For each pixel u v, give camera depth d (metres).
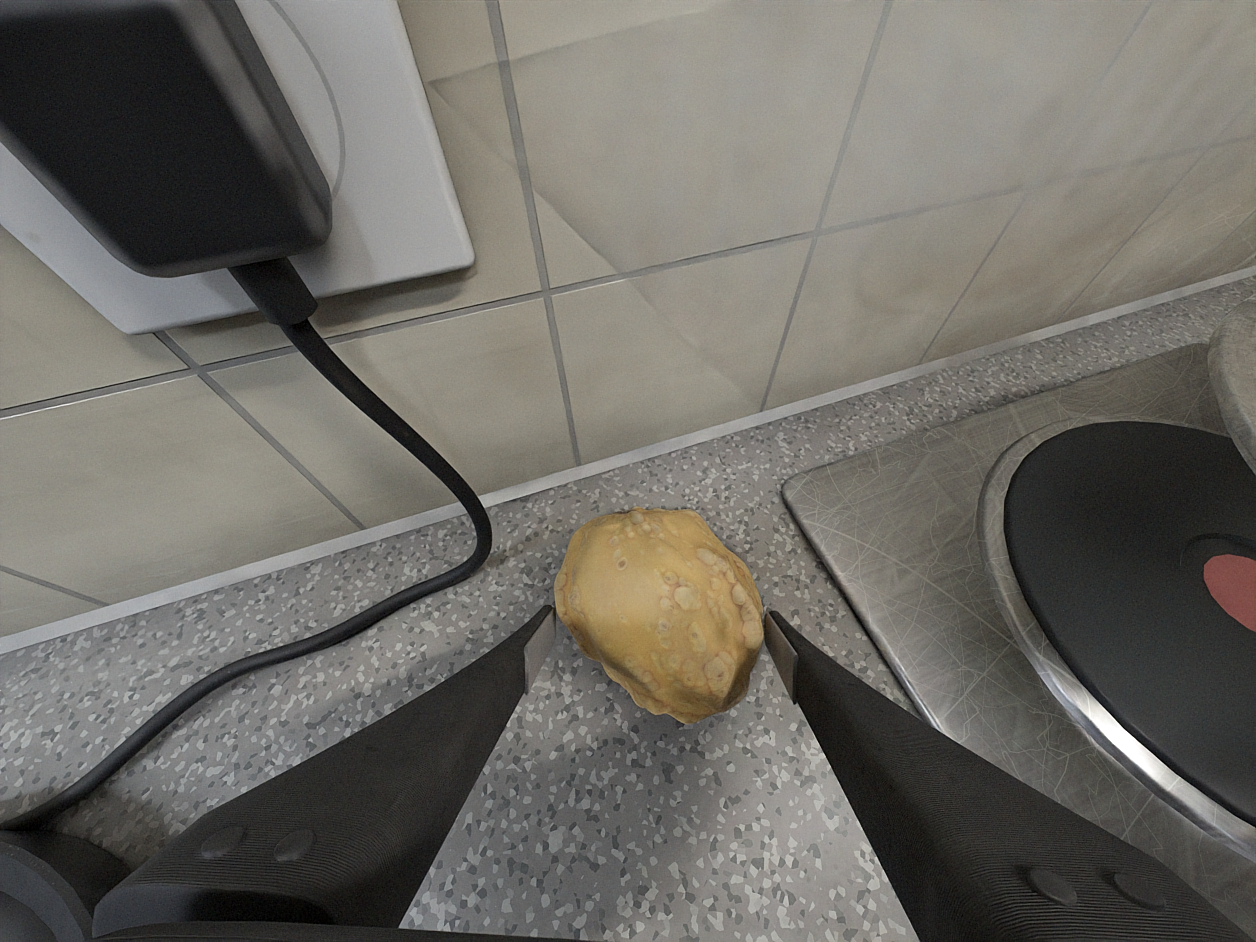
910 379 0.267
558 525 0.216
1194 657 0.167
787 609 0.193
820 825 0.153
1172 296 0.304
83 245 0.095
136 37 0.062
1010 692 0.169
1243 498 0.204
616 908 0.142
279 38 0.082
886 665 0.180
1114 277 0.265
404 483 0.195
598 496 0.225
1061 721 0.164
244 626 0.191
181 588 0.196
